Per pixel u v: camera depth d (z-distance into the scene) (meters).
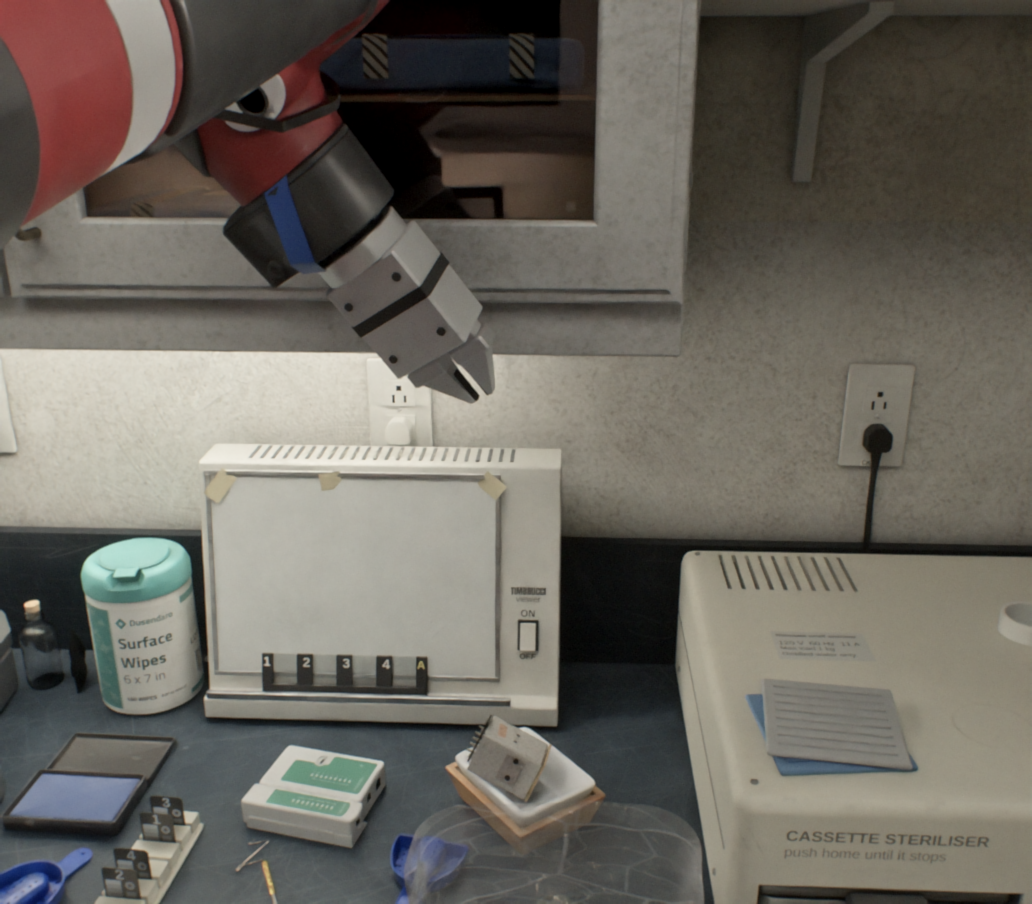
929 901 0.841
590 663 1.252
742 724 0.844
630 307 0.821
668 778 1.049
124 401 1.182
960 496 1.175
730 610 1.021
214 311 0.838
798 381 1.137
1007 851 0.763
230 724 1.136
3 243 0.294
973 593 1.054
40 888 0.893
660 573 1.206
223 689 1.145
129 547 1.151
